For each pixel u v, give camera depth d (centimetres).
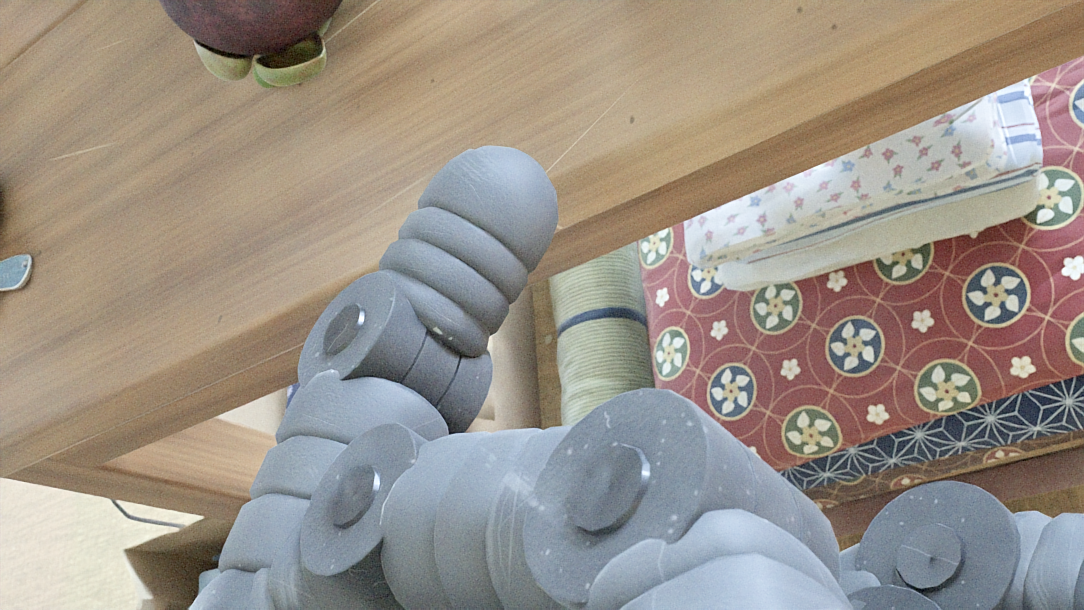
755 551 7.8
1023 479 88.6
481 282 13.3
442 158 32.7
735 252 82.0
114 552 164.9
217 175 40.1
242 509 12.7
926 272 79.7
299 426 12.6
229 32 34.3
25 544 181.2
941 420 83.1
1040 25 30.4
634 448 8.6
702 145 28.3
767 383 85.3
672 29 28.5
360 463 11.4
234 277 37.6
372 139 35.0
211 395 50.3
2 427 44.8
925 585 10.7
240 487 65.1
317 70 36.2
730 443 8.6
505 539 9.3
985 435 81.6
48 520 178.9
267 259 36.7
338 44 37.7
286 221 36.7
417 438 11.1
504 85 31.9
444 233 13.3
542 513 9.0
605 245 40.0
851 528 96.1
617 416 9.1
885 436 85.7
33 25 54.8
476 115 32.3
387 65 35.7
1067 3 24.2
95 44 49.6
